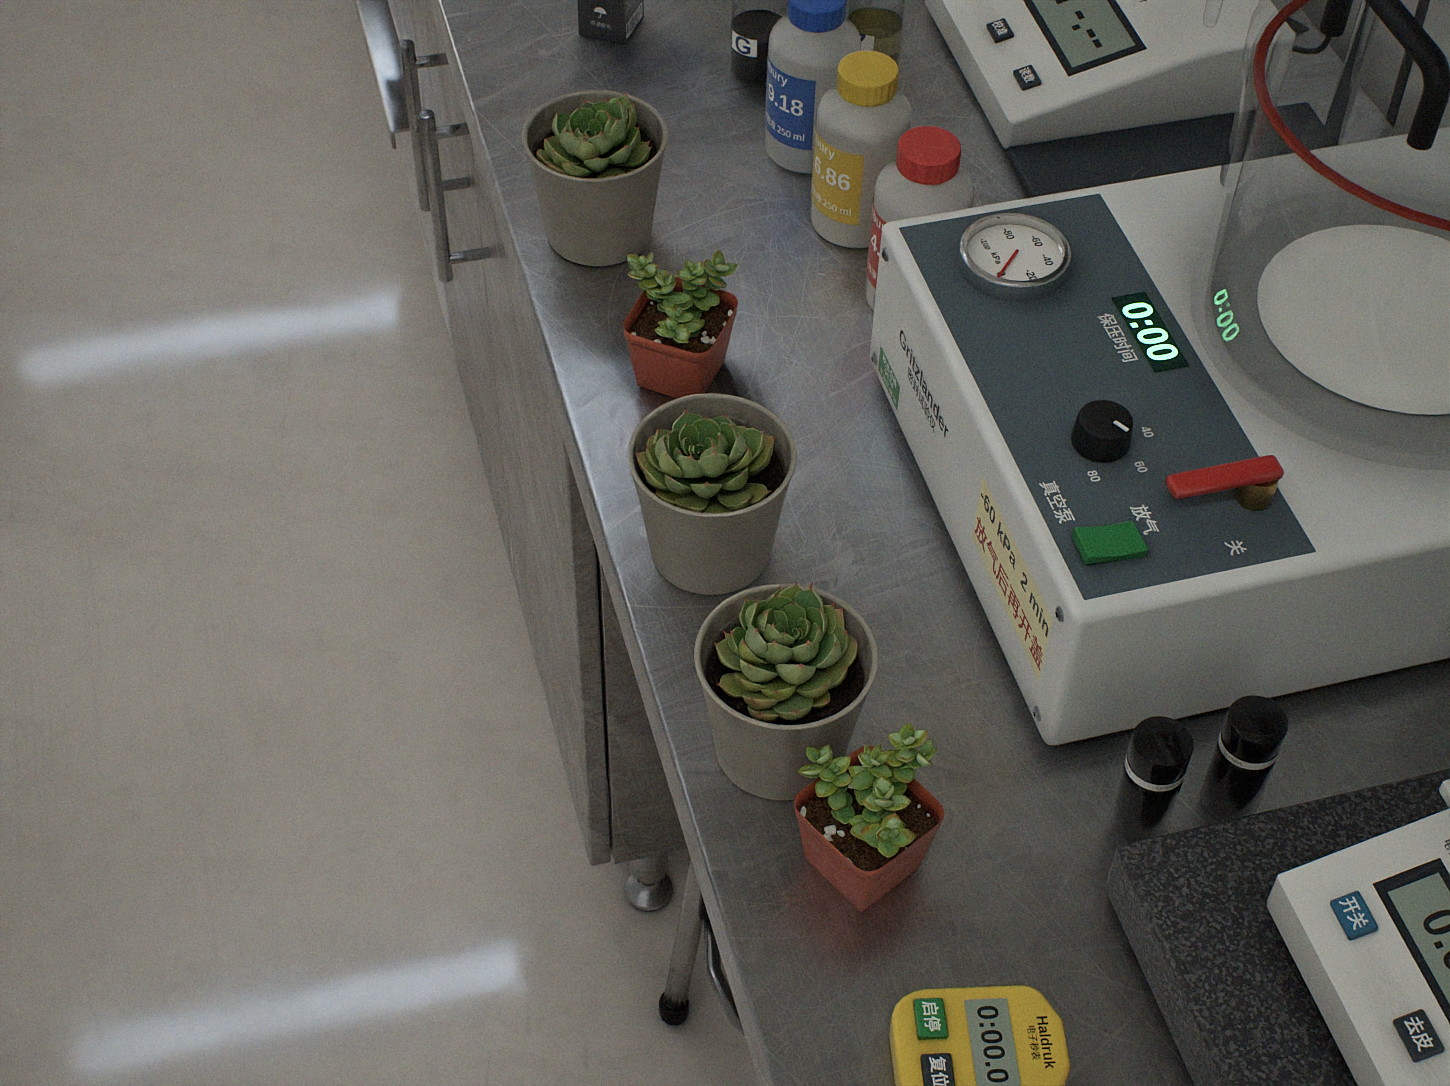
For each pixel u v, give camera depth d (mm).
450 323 2245
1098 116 1372
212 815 2031
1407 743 1067
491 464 2070
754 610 992
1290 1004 918
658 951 1938
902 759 961
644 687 1109
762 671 977
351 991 1906
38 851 2001
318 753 2081
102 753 2077
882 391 1232
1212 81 1374
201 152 2708
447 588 2225
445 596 2218
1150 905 950
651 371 1211
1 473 2327
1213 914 947
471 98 1414
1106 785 1048
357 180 2675
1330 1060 900
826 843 968
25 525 2277
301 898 1970
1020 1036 936
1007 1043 933
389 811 2036
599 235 1276
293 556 2252
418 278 2552
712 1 1493
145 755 2076
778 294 1287
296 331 2486
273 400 2409
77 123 2745
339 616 2198
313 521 2286
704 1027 1887
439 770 2069
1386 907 897
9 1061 1855
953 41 1438
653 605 1121
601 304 1279
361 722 2107
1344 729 1073
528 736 2098
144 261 2566
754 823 1030
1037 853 1020
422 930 1949
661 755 1095
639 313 1212
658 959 1932
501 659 2163
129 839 2011
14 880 1979
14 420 2382
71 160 2694
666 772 1088
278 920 1954
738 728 986
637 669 1123
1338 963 889
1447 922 886
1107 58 1372
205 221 2617
